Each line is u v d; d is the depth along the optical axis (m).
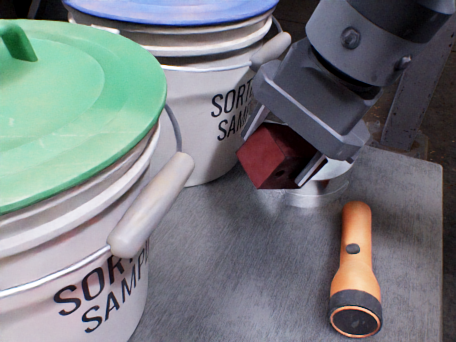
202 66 0.436
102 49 0.328
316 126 0.361
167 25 0.387
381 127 2.296
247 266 0.459
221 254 0.470
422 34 0.287
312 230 0.508
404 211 0.543
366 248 0.443
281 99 0.369
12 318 0.253
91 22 0.409
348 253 0.436
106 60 0.312
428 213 0.543
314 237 0.498
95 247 0.261
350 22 0.290
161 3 0.428
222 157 0.552
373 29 0.284
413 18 0.274
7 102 0.255
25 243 0.210
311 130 0.366
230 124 0.520
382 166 0.619
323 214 0.531
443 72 3.010
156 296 0.423
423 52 1.821
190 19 0.388
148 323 0.399
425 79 1.883
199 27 0.397
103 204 0.236
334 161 0.541
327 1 0.306
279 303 0.424
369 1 0.277
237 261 0.464
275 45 0.463
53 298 0.260
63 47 0.326
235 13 0.409
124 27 0.395
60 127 0.237
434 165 0.628
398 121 2.047
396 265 0.471
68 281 0.259
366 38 0.290
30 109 0.251
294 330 0.401
